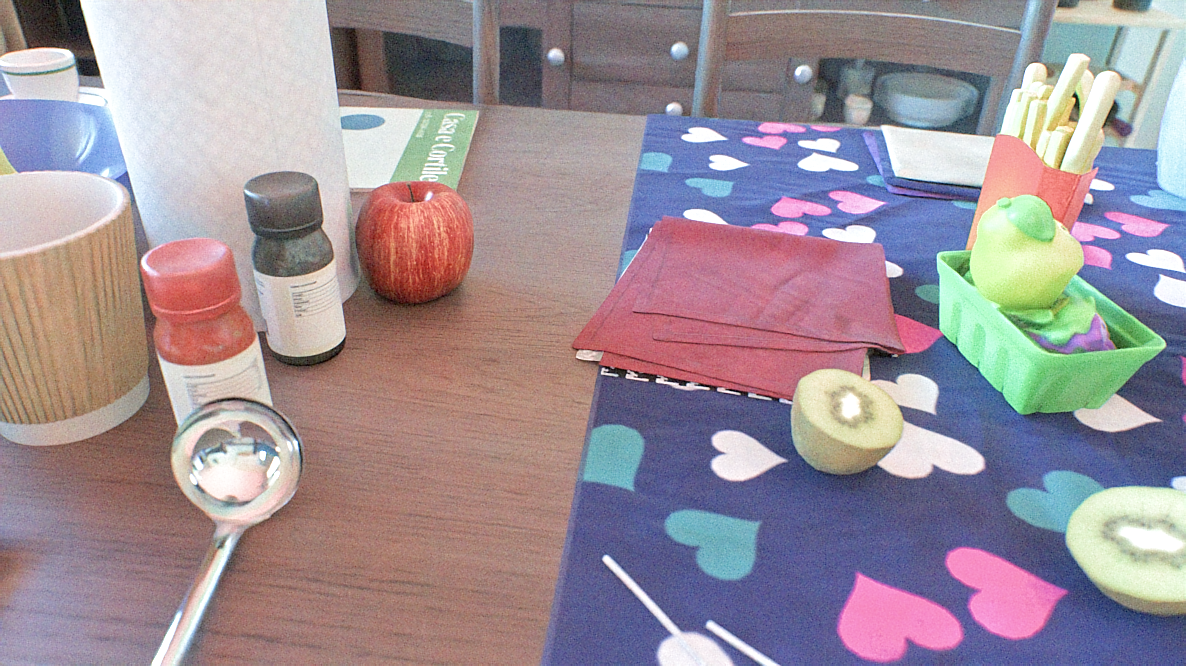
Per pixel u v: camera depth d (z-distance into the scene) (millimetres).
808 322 520
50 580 343
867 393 413
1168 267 622
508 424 439
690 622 335
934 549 373
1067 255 430
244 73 430
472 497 392
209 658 314
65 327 378
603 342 501
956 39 882
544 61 1878
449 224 513
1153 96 2146
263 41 429
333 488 394
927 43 890
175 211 464
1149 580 325
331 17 950
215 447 382
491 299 549
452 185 698
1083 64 482
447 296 550
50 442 411
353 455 414
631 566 359
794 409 403
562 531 376
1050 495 406
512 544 368
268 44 432
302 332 461
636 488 400
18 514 373
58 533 364
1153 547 333
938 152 783
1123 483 415
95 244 373
